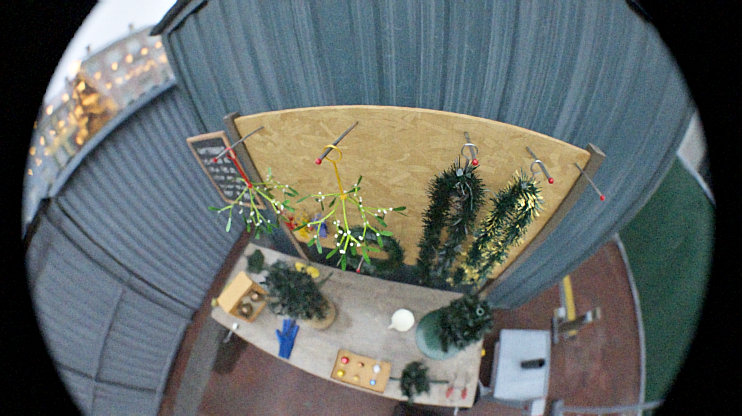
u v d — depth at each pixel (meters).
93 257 0.593
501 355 1.180
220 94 0.665
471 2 0.275
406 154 0.494
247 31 0.437
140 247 1.092
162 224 1.338
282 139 0.555
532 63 0.335
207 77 0.584
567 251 0.799
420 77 0.487
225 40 0.448
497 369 1.105
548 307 1.529
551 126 0.444
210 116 0.787
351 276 1.156
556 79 0.322
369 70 0.507
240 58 0.528
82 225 0.481
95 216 0.611
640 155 0.271
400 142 0.472
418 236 0.747
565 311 1.419
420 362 0.770
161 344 1.213
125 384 0.559
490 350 1.415
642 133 0.226
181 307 1.587
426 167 0.506
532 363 0.945
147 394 0.757
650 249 0.872
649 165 0.263
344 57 0.499
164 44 0.399
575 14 0.144
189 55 0.496
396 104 0.591
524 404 0.570
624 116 0.246
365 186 0.623
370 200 0.667
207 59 0.517
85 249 0.514
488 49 0.357
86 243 0.531
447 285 1.481
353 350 0.888
